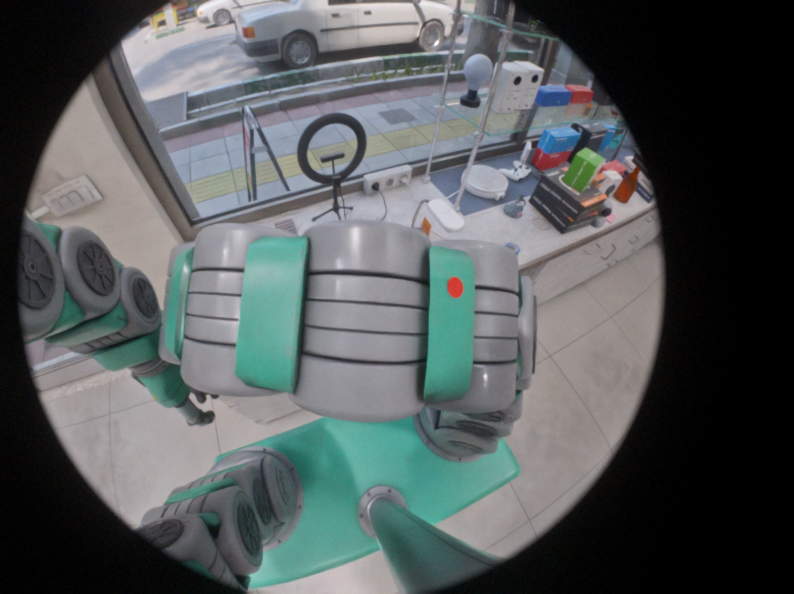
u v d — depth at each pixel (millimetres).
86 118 586
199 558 185
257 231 160
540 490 1096
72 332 204
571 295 1691
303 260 147
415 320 145
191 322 161
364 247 140
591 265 1432
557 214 1025
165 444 1280
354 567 983
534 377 1408
